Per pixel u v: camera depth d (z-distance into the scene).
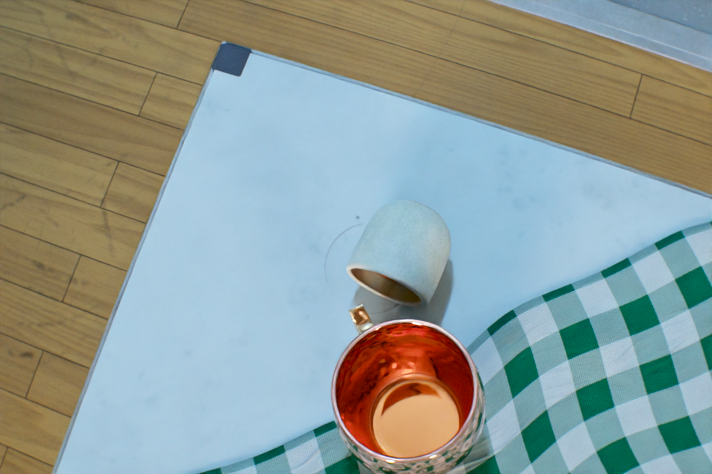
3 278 1.537
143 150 1.571
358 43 1.592
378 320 0.739
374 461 0.625
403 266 0.685
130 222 1.545
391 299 0.734
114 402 0.736
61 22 1.634
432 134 0.769
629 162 1.522
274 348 0.738
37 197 1.564
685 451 0.703
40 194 1.565
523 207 0.752
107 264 1.532
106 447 0.728
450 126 0.770
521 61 1.569
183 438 0.727
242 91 0.786
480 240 0.748
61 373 1.497
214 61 0.794
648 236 0.741
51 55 1.620
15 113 1.600
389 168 0.765
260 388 0.732
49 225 1.552
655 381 0.716
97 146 1.578
